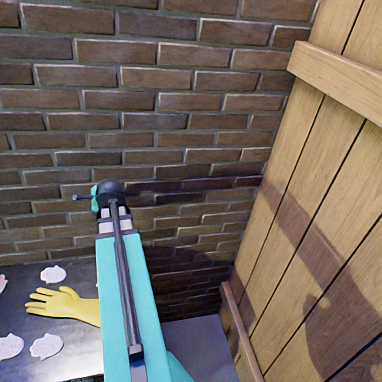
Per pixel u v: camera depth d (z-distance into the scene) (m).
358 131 0.664
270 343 1.140
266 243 1.125
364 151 0.649
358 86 0.607
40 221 1.033
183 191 1.093
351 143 0.684
